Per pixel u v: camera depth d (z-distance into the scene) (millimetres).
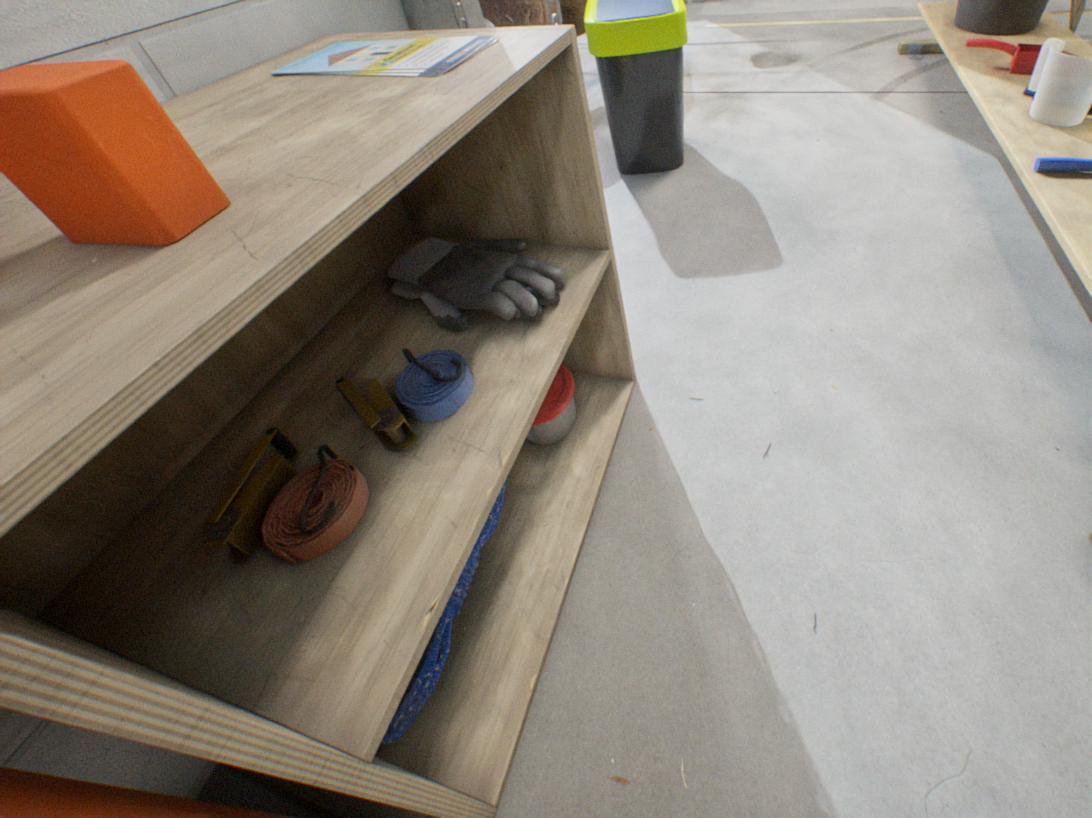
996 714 533
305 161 332
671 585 657
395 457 491
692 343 976
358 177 306
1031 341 899
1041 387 826
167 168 261
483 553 698
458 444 496
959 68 1400
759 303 1042
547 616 632
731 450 795
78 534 433
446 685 588
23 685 168
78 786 263
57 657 176
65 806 247
